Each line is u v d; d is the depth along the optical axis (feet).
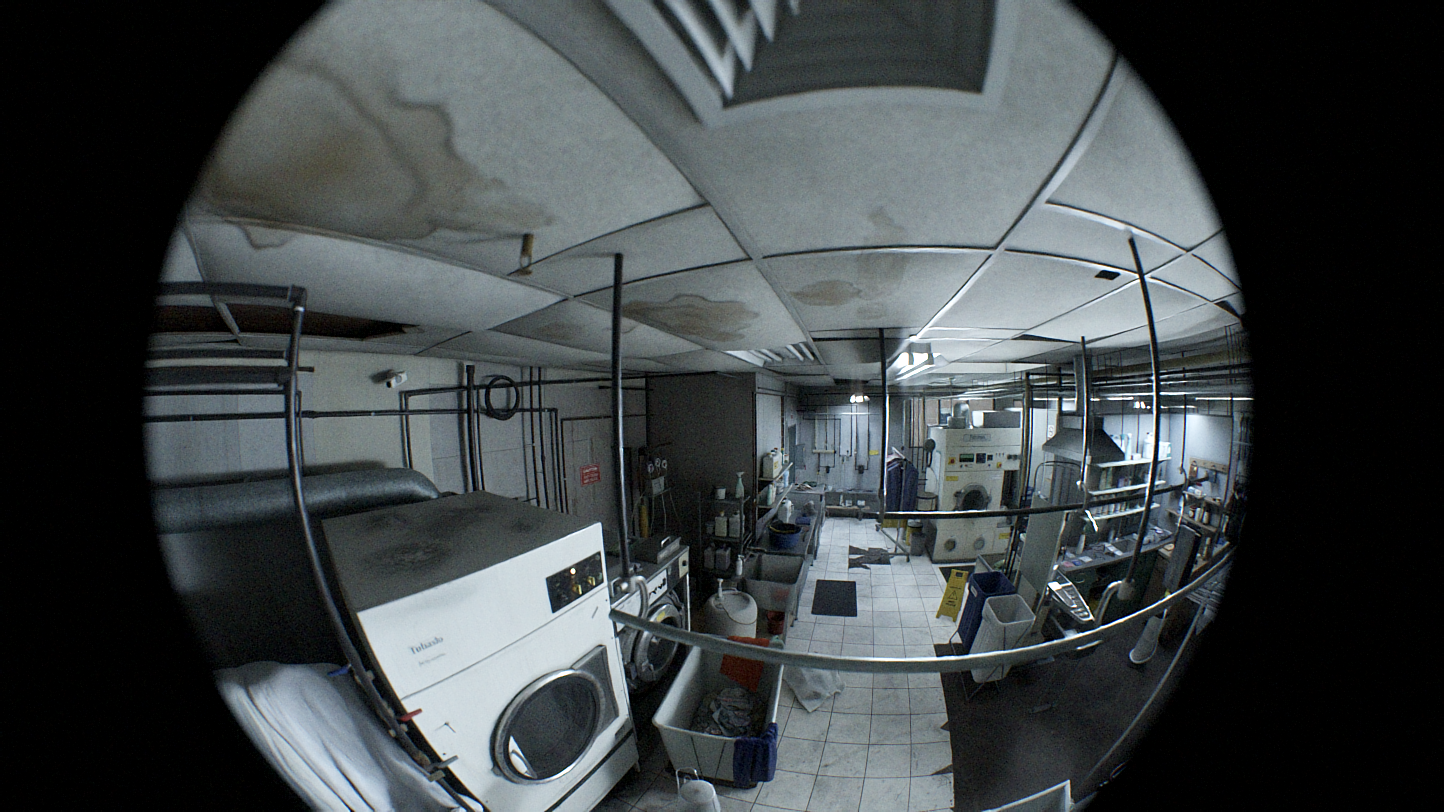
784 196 1.633
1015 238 1.508
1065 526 6.466
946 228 1.671
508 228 1.672
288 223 0.721
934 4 0.259
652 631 2.304
